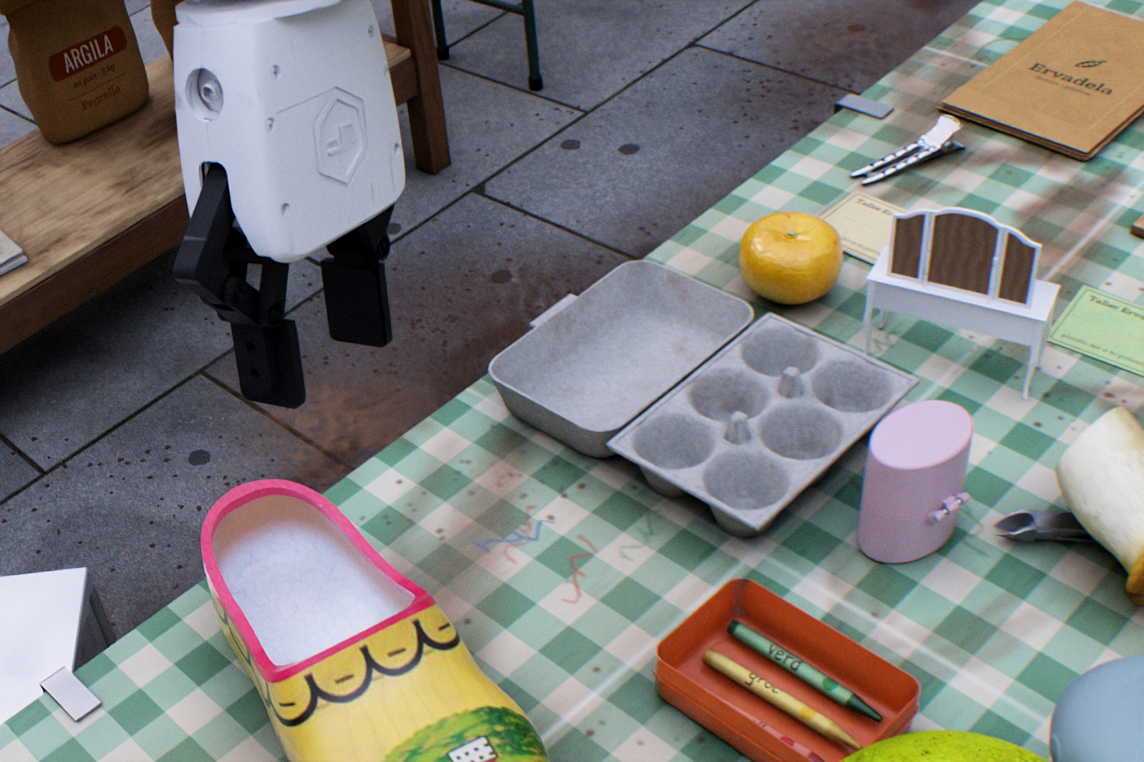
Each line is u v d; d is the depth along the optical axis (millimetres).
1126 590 631
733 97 2331
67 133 2316
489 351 2027
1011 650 653
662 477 766
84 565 1942
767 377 796
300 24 540
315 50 548
